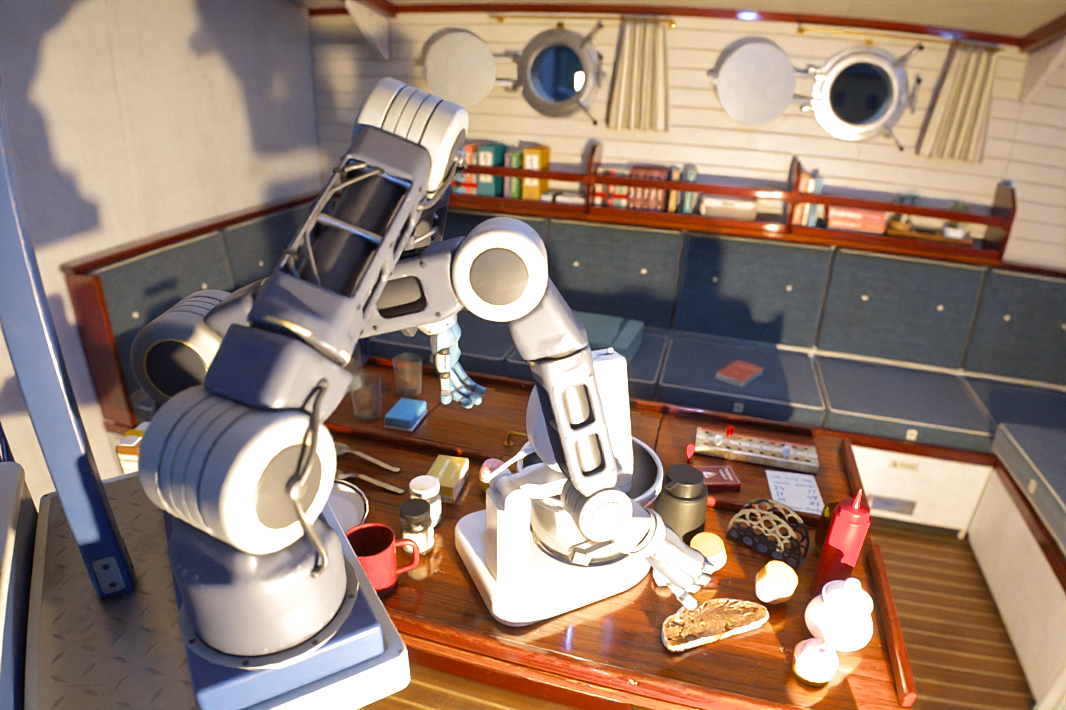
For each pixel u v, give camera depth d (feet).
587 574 3.174
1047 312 7.619
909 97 7.321
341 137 9.639
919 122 7.434
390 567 3.112
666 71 7.743
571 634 2.980
